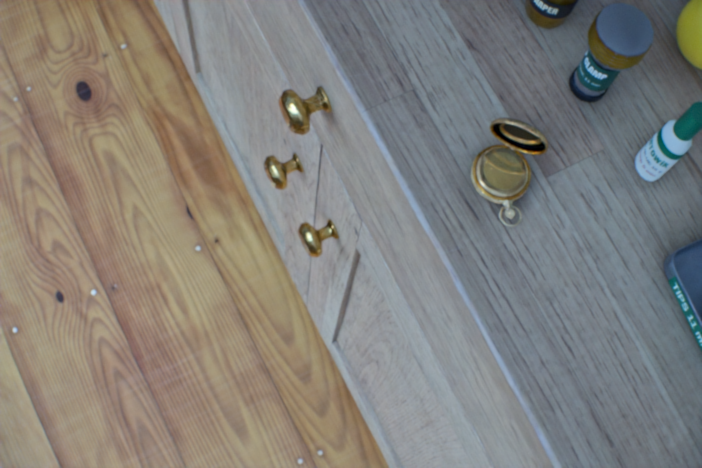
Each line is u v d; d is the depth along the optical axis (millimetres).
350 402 1341
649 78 537
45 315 1339
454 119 518
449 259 494
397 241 632
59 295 1350
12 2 1486
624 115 528
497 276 493
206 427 1313
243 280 1381
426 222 499
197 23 1126
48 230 1378
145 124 1440
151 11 1500
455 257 494
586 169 515
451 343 618
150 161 1423
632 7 468
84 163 1413
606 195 512
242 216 1410
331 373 1351
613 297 495
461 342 592
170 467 1292
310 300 1218
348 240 793
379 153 516
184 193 1413
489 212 503
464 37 534
